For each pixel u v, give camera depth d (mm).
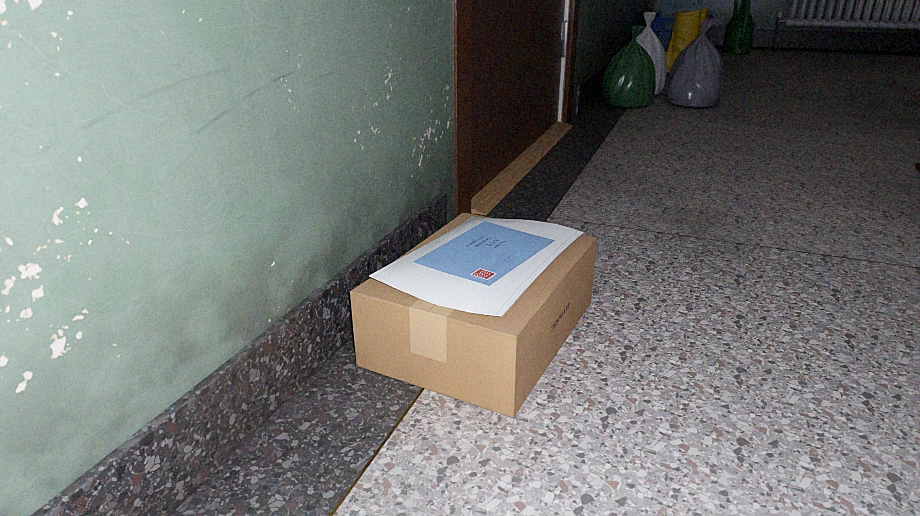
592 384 761
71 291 464
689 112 2132
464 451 658
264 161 646
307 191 726
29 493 458
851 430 684
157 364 553
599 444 666
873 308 924
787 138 1813
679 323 888
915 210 1286
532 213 1281
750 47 3453
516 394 696
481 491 608
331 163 764
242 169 617
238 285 638
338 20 731
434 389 746
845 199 1347
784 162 1597
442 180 1105
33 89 415
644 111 2150
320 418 707
